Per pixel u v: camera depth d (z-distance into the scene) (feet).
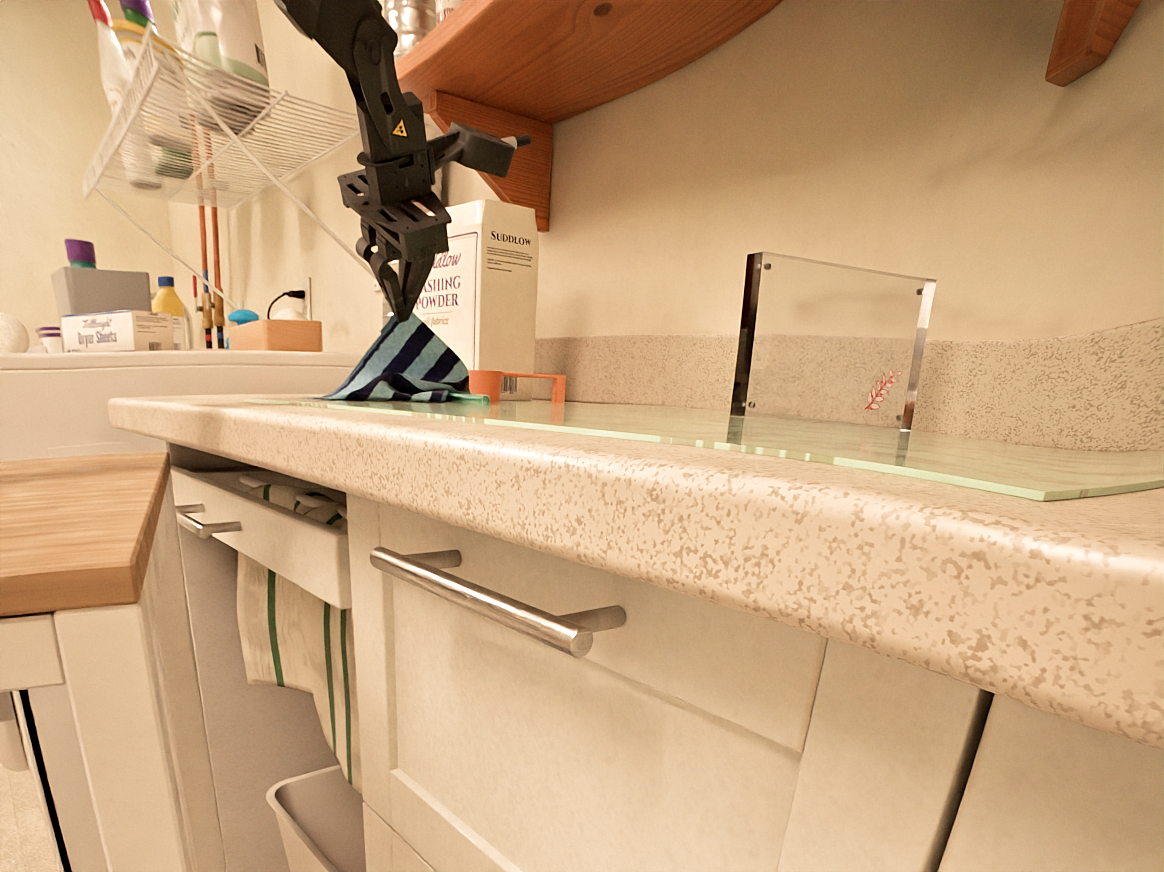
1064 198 1.968
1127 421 1.874
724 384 2.888
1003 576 0.478
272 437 1.504
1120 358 1.867
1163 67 1.883
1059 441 1.991
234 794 3.939
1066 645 0.454
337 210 5.190
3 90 7.630
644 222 3.075
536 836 1.371
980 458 1.033
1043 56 2.004
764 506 0.622
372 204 1.899
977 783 0.679
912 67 2.188
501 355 3.116
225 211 7.016
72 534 1.002
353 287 5.235
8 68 7.627
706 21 2.481
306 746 4.090
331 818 4.143
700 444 0.902
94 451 3.191
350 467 1.242
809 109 2.407
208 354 3.325
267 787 4.040
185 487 2.798
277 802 3.735
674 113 2.814
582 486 0.796
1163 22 1.892
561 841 1.308
